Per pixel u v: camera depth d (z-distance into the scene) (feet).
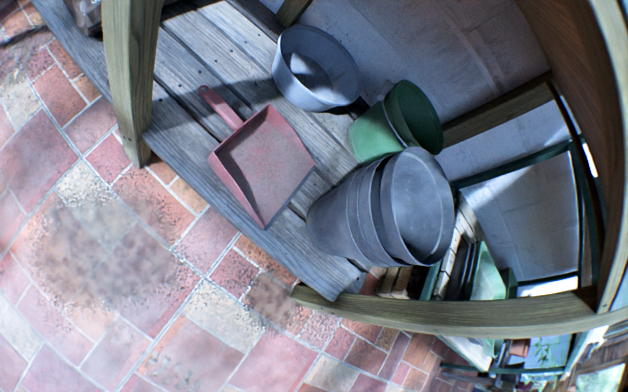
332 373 2.148
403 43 1.970
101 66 1.397
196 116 1.672
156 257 1.820
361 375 2.281
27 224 1.334
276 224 1.685
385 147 1.875
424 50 1.893
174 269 1.862
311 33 2.086
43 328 1.130
